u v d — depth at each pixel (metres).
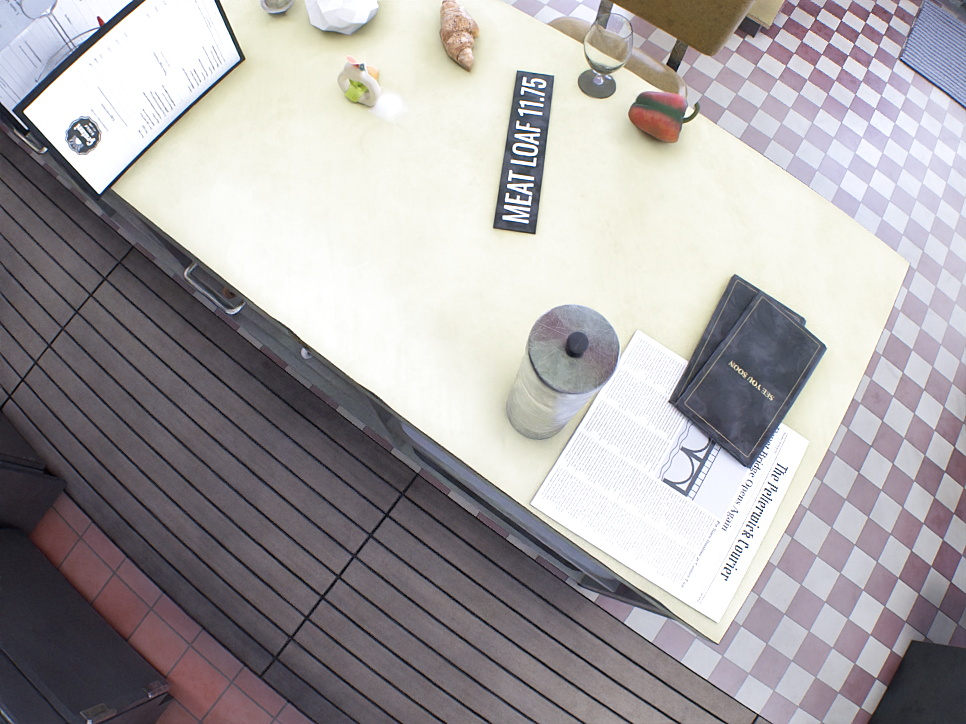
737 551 0.757
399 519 1.677
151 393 1.760
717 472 0.786
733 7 1.121
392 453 1.728
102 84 0.769
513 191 0.899
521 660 1.575
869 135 2.099
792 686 1.551
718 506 0.773
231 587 1.616
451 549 1.657
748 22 2.168
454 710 1.534
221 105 0.943
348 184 0.902
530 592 1.628
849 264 0.885
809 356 0.812
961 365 1.839
